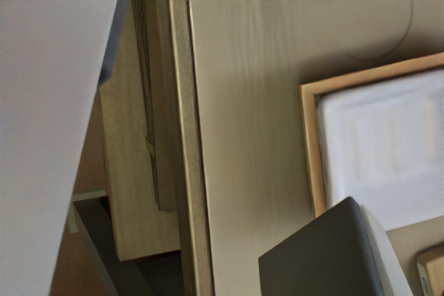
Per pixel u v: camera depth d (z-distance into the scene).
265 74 0.542
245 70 0.538
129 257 1.182
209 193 0.553
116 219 1.162
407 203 0.548
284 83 0.548
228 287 0.574
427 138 0.561
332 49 0.551
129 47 1.106
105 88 1.111
